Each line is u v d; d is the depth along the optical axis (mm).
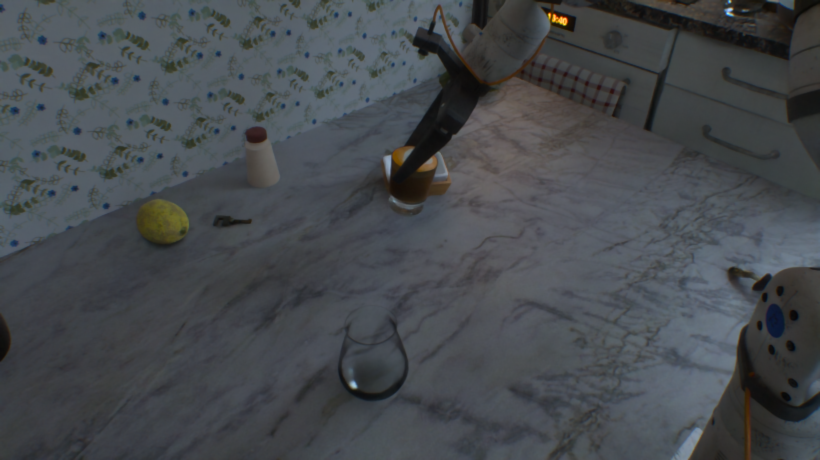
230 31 1115
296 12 1193
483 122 1387
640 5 1409
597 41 1526
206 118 1163
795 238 1071
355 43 1332
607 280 984
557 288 968
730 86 1383
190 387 815
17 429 764
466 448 748
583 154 1283
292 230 1077
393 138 1328
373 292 958
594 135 1345
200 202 1140
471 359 856
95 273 987
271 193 1164
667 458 740
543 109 1438
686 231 1084
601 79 1496
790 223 1104
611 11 1481
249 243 1048
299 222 1095
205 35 1085
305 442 753
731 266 1012
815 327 473
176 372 834
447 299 947
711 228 1091
